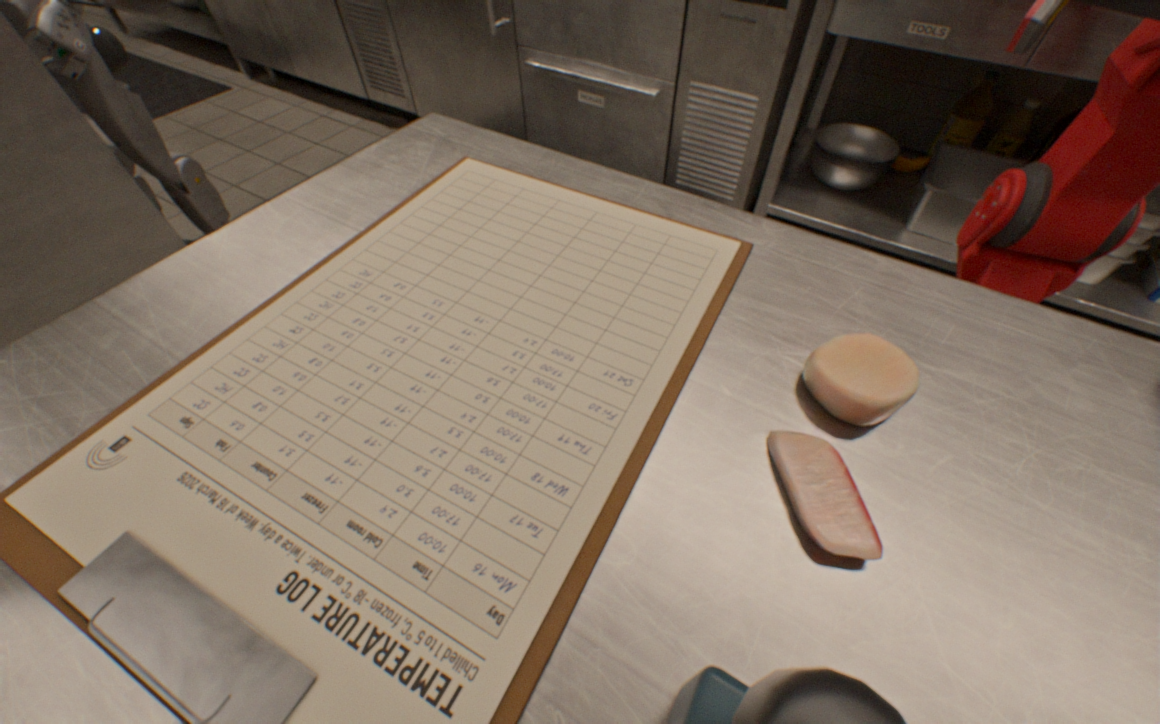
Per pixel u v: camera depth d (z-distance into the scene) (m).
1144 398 0.234
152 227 1.112
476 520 0.188
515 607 0.169
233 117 2.327
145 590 0.169
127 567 0.174
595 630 0.168
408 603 0.169
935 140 1.659
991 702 0.156
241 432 0.212
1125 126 0.654
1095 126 0.705
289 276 0.282
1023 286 0.881
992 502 0.200
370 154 0.373
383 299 0.266
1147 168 0.684
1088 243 0.779
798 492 0.193
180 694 0.150
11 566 0.176
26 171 0.909
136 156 1.229
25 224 0.935
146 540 0.182
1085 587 0.179
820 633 0.168
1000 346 0.255
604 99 1.577
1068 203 0.753
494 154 0.375
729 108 1.399
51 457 0.204
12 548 0.180
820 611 0.173
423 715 0.149
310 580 0.174
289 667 0.155
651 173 1.673
